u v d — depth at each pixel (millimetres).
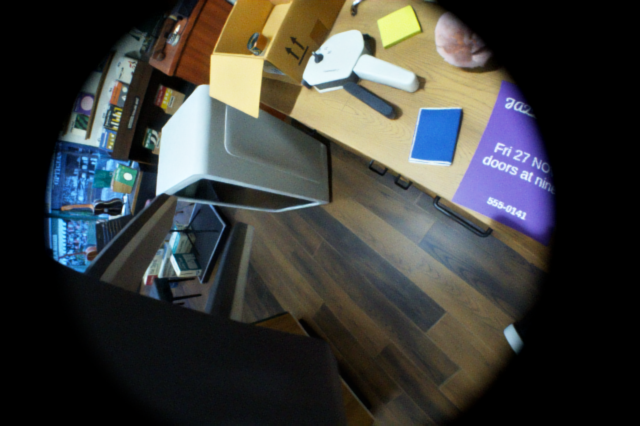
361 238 1278
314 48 516
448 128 327
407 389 1034
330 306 1382
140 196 3437
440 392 929
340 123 476
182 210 3048
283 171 1094
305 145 1250
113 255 61
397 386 1069
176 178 891
